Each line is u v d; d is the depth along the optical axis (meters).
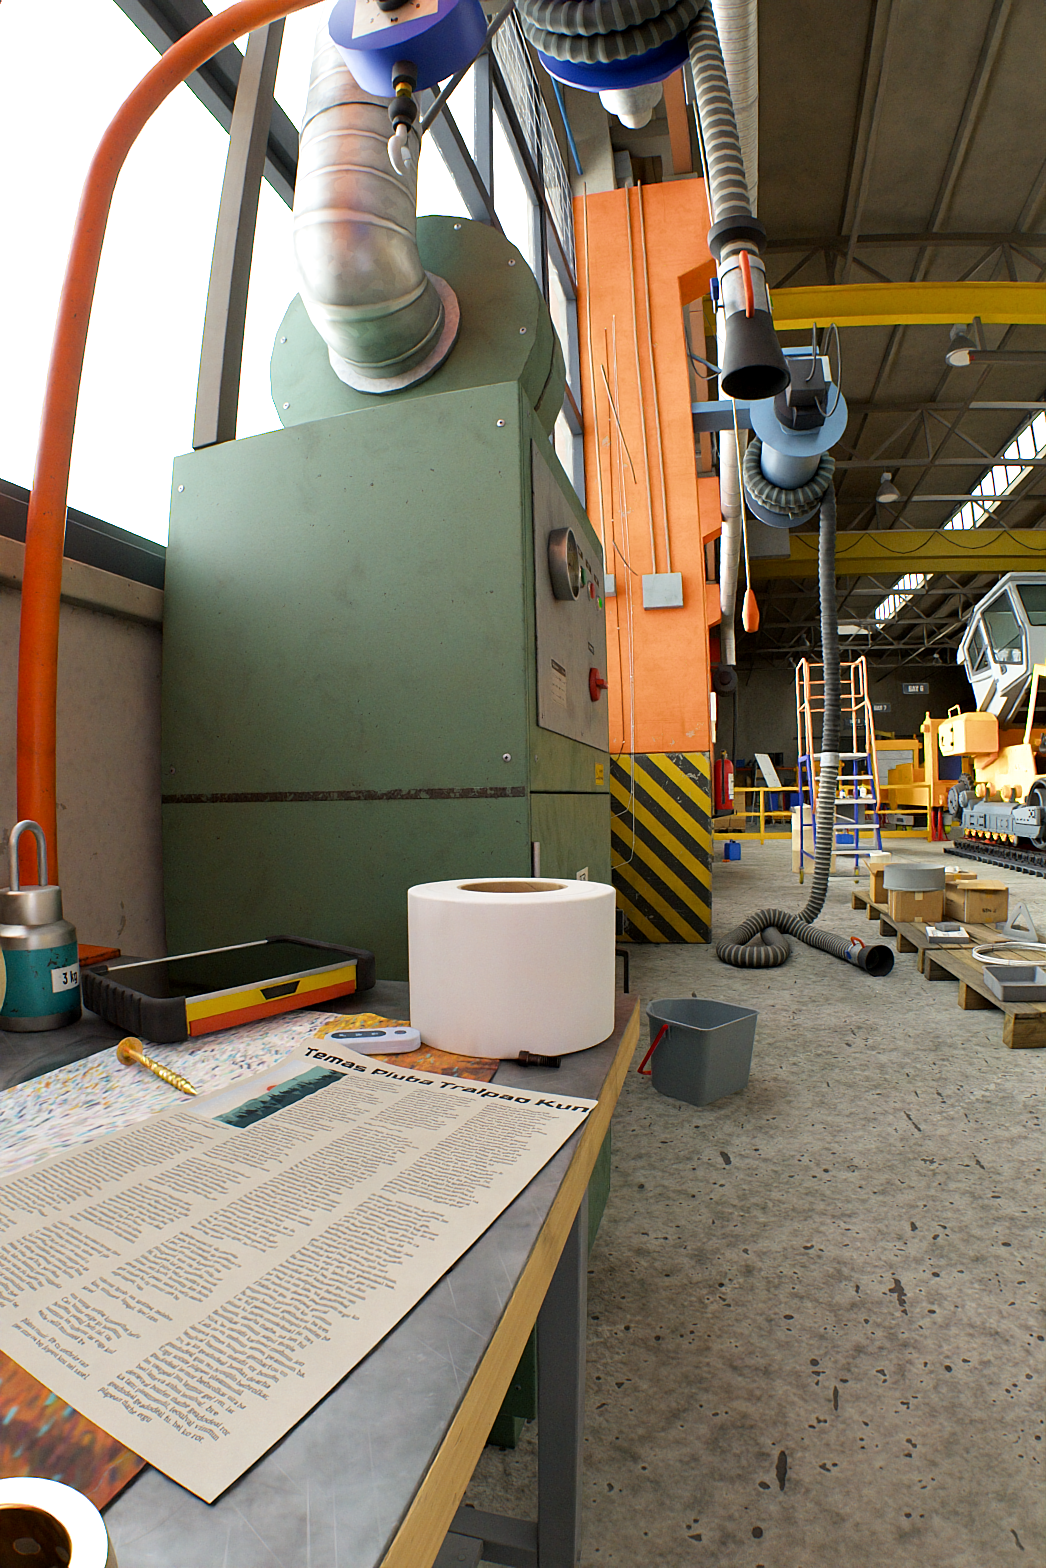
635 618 4.897
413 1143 0.353
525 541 0.890
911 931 4.101
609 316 4.916
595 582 1.397
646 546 4.871
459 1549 0.600
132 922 1.013
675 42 1.380
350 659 0.939
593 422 4.960
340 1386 0.186
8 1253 0.230
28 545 0.726
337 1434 0.167
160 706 1.081
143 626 1.040
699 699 4.787
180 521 1.019
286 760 0.966
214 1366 0.187
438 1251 0.259
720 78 1.280
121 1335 0.196
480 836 0.893
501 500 0.884
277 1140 0.351
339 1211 0.286
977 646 10.779
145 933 1.038
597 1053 0.491
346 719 0.941
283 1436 0.164
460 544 0.898
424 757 0.912
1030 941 3.541
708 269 4.808
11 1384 0.165
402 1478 0.152
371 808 0.932
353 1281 0.238
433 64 0.625
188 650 1.012
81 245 0.725
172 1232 0.260
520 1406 0.882
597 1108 0.415
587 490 4.977
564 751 1.089
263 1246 0.256
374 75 0.638
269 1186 0.304
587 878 1.258
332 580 0.947
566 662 1.098
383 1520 0.138
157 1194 0.289
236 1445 0.158
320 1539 0.131
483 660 0.891
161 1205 0.280
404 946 0.920
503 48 3.690
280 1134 0.359
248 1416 0.169
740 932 4.560
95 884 0.946
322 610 0.951
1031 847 10.148
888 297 8.066
